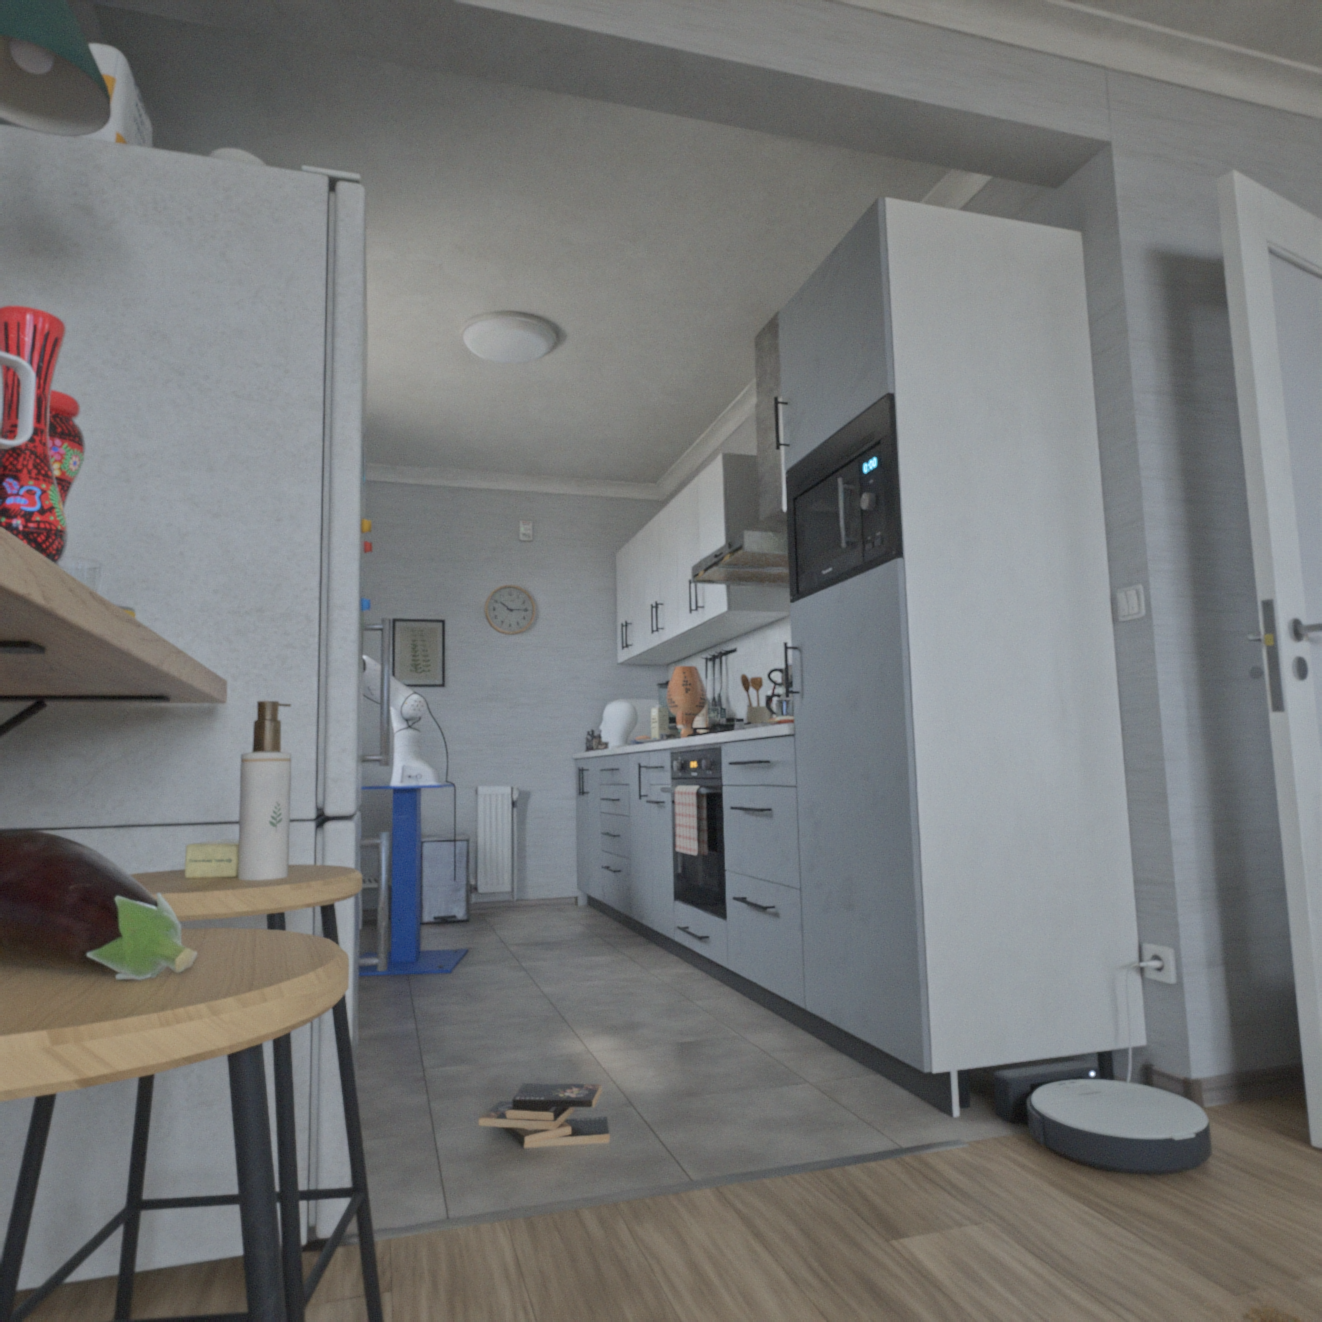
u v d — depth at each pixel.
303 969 0.549
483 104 2.561
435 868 5.002
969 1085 2.250
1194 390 2.333
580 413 4.753
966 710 2.173
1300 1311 1.296
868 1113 2.082
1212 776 2.205
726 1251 1.494
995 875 2.143
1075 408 2.372
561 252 3.292
